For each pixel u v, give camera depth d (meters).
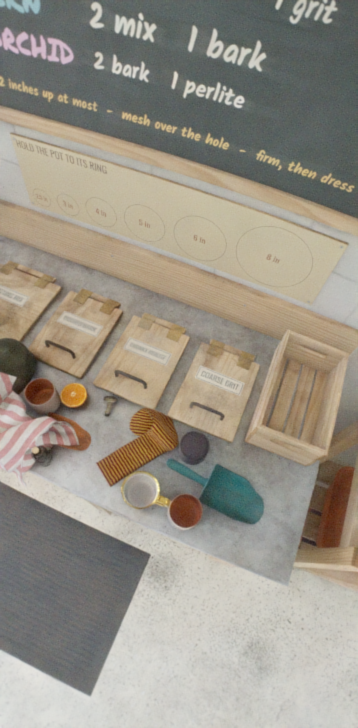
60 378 1.032
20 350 0.958
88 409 0.996
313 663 1.458
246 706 1.365
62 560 1.562
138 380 0.994
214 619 1.511
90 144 0.828
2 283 1.151
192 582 1.576
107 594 1.515
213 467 0.954
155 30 0.593
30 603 1.464
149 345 1.092
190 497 0.872
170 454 0.959
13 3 0.631
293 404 1.056
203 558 1.630
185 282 1.118
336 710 1.381
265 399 0.921
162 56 0.624
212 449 0.977
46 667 1.362
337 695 1.407
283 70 0.575
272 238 0.877
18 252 1.246
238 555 0.853
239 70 0.599
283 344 1.008
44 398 0.996
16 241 1.271
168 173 0.846
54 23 0.638
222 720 1.335
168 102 0.692
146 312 1.172
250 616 1.529
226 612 1.529
